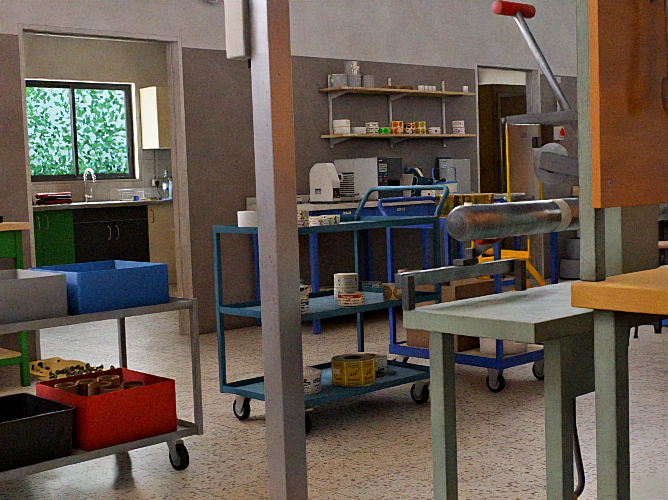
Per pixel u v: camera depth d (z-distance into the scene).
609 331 1.578
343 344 6.422
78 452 3.517
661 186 1.697
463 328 1.972
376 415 4.485
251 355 6.138
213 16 7.053
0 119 6.011
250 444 4.067
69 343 6.862
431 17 8.613
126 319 7.984
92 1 6.406
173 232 10.621
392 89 7.925
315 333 6.867
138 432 3.643
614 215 2.058
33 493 3.517
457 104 8.881
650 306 1.499
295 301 2.023
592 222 1.597
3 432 3.293
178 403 4.872
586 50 1.582
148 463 3.843
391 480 3.520
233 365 5.826
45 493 3.512
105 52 10.657
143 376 3.914
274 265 1.994
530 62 9.595
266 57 1.963
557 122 2.302
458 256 8.863
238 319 7.282
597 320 1.592
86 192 10.459
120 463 3.857
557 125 9.886
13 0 6.046
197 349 3.714
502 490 3.366
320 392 4.361
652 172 1.676
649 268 2.127
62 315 3.456
